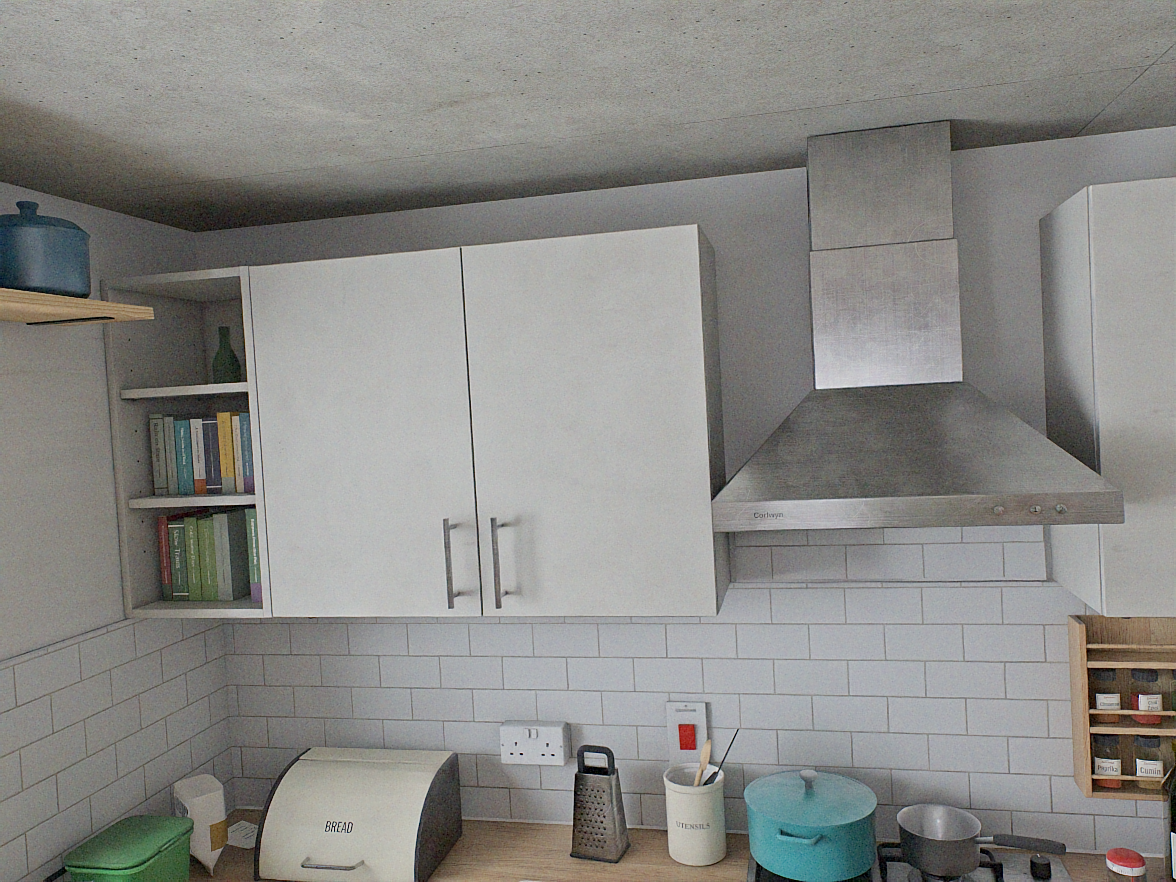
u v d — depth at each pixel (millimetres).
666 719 1988
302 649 2175
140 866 1634
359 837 1845
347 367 1775
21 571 1673
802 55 1252
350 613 1798
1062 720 1812
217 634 2196
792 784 1789
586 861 1878
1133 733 1715
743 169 1867
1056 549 1767
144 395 1891
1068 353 1630
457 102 1365
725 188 1915
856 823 1666
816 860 1656
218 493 1940
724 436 1941
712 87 1361
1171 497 1469
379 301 1753
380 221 2089
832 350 1646
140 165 1609
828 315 1645
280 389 1809
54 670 1723
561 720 2041
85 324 1782
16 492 1669
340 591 1801
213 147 1525
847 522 1427
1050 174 1778
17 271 1508
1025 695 1824
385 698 2133
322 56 1165
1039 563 1807
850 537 1884
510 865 1879
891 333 1623
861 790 1773
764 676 1936
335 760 2087
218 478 1937
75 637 1773
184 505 1883
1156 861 1769
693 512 1639
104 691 1841
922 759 1874
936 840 1656
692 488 1638
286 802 1920
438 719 2106
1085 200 1499
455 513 1740
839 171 1634
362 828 1851
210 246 2188
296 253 2139
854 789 1771
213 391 1855
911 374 1618
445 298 1723
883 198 1619
